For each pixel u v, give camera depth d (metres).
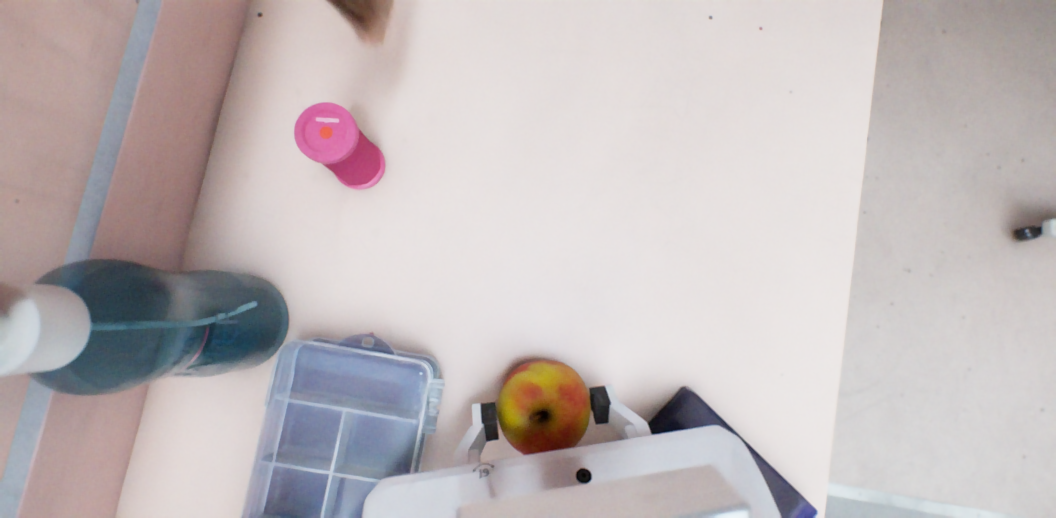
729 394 0.337
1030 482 1.214
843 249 0.351
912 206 1.270
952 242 1.266
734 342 0.340
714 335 0.340
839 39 0.367
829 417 0.339
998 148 1.298
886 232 1.259
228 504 0.313
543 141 0.347
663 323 0.339
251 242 0.330
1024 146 1.303
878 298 1.241
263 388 0.321
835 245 0.351
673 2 0.363
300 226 0.333
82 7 0.241
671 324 0.339
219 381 0.320
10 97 0.217
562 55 0.354
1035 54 1.331
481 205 0.341
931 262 1.257
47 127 0.235
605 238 0.343
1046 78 1.326
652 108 0.354
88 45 0.248
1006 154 1.298
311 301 0.328
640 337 0.337
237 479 0.315
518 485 0.233
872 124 1.286
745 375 0.338
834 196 0.355
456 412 0.326
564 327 0.335
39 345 0.169
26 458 0.245
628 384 0.334
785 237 0.350
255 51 0.343
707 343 0.339
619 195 0.346
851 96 0.363
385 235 0.335
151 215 0.293
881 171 1.275
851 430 1.204
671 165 0.351
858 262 1.247
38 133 0.232
